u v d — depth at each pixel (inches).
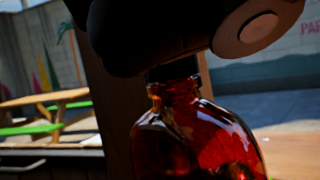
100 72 18.06
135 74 3.50
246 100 206.63
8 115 270.04
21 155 28.28
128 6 2.84
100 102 18.60
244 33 3.15
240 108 189.02
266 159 15.75
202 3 2.90
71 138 202.36
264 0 2.87
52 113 226.28
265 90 218.86
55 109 221.70
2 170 26.44
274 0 2.92
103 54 3.08
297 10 3.18
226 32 3.07
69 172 27.28
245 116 169.99
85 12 3.82
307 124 139.19
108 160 19.35
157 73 6.57
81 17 3.96
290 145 16.91
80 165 24.43
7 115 269.05
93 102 18.91
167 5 2.86
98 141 48.30
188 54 3.28
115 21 2.85
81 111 302.82
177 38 2.97
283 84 211.86
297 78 206.61
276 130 138.97
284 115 158.28
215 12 2.95
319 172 13.59
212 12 2.94
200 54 19.59
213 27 3.00
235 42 3.27
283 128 139.82
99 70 18.06
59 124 157.75
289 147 16.68
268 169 14.66
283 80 211.28
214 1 2.92
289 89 210.65
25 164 28.24
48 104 347.21
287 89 211.29
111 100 18.11
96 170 25.43
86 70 18.61
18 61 351.86
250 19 3.02
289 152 16.07
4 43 346.16
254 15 3.00
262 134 19.36
